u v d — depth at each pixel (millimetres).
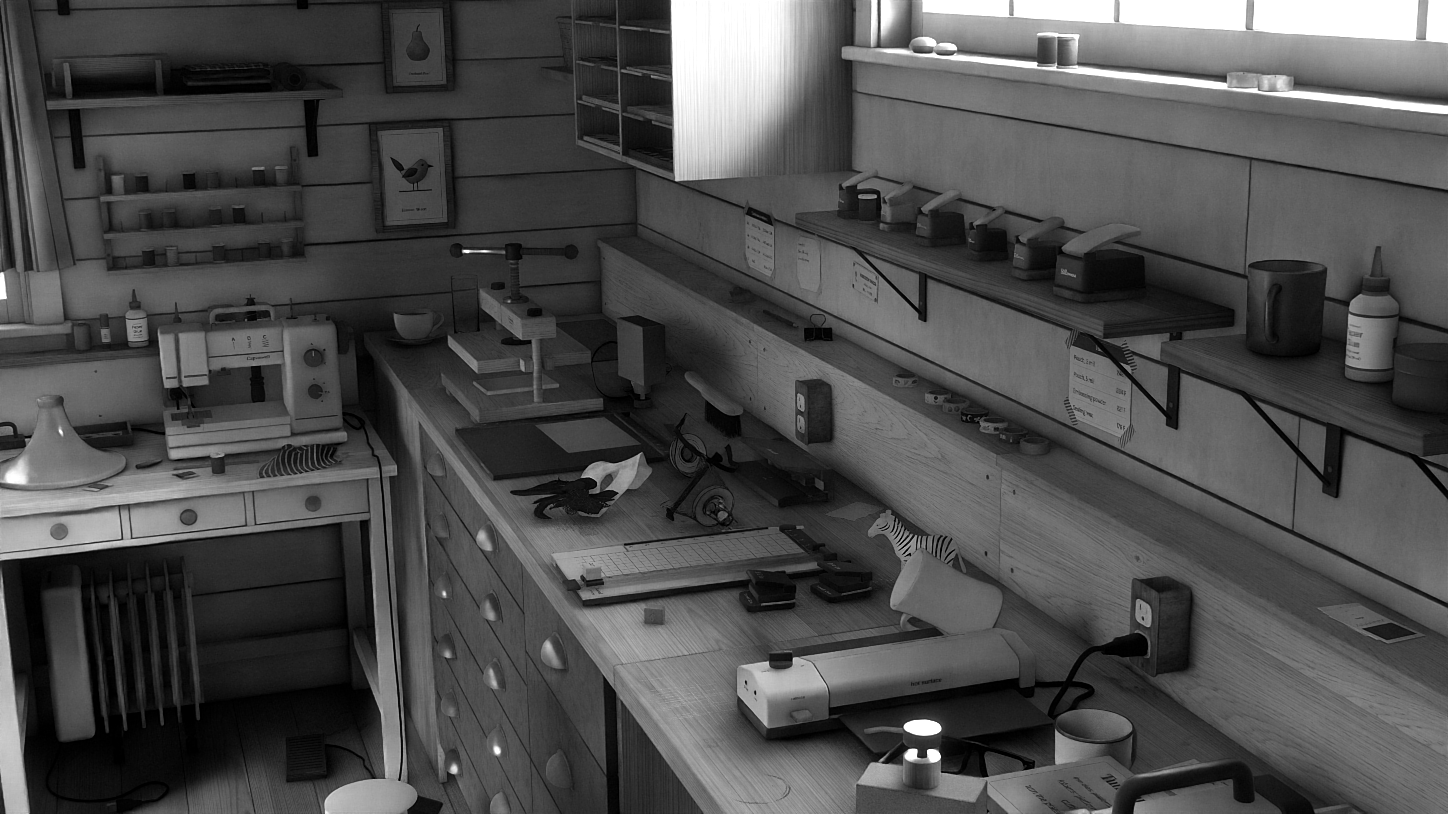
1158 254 2282
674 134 3066
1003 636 2179
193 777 4033
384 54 4216
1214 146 2120
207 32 4090
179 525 3696
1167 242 2256
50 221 3980
